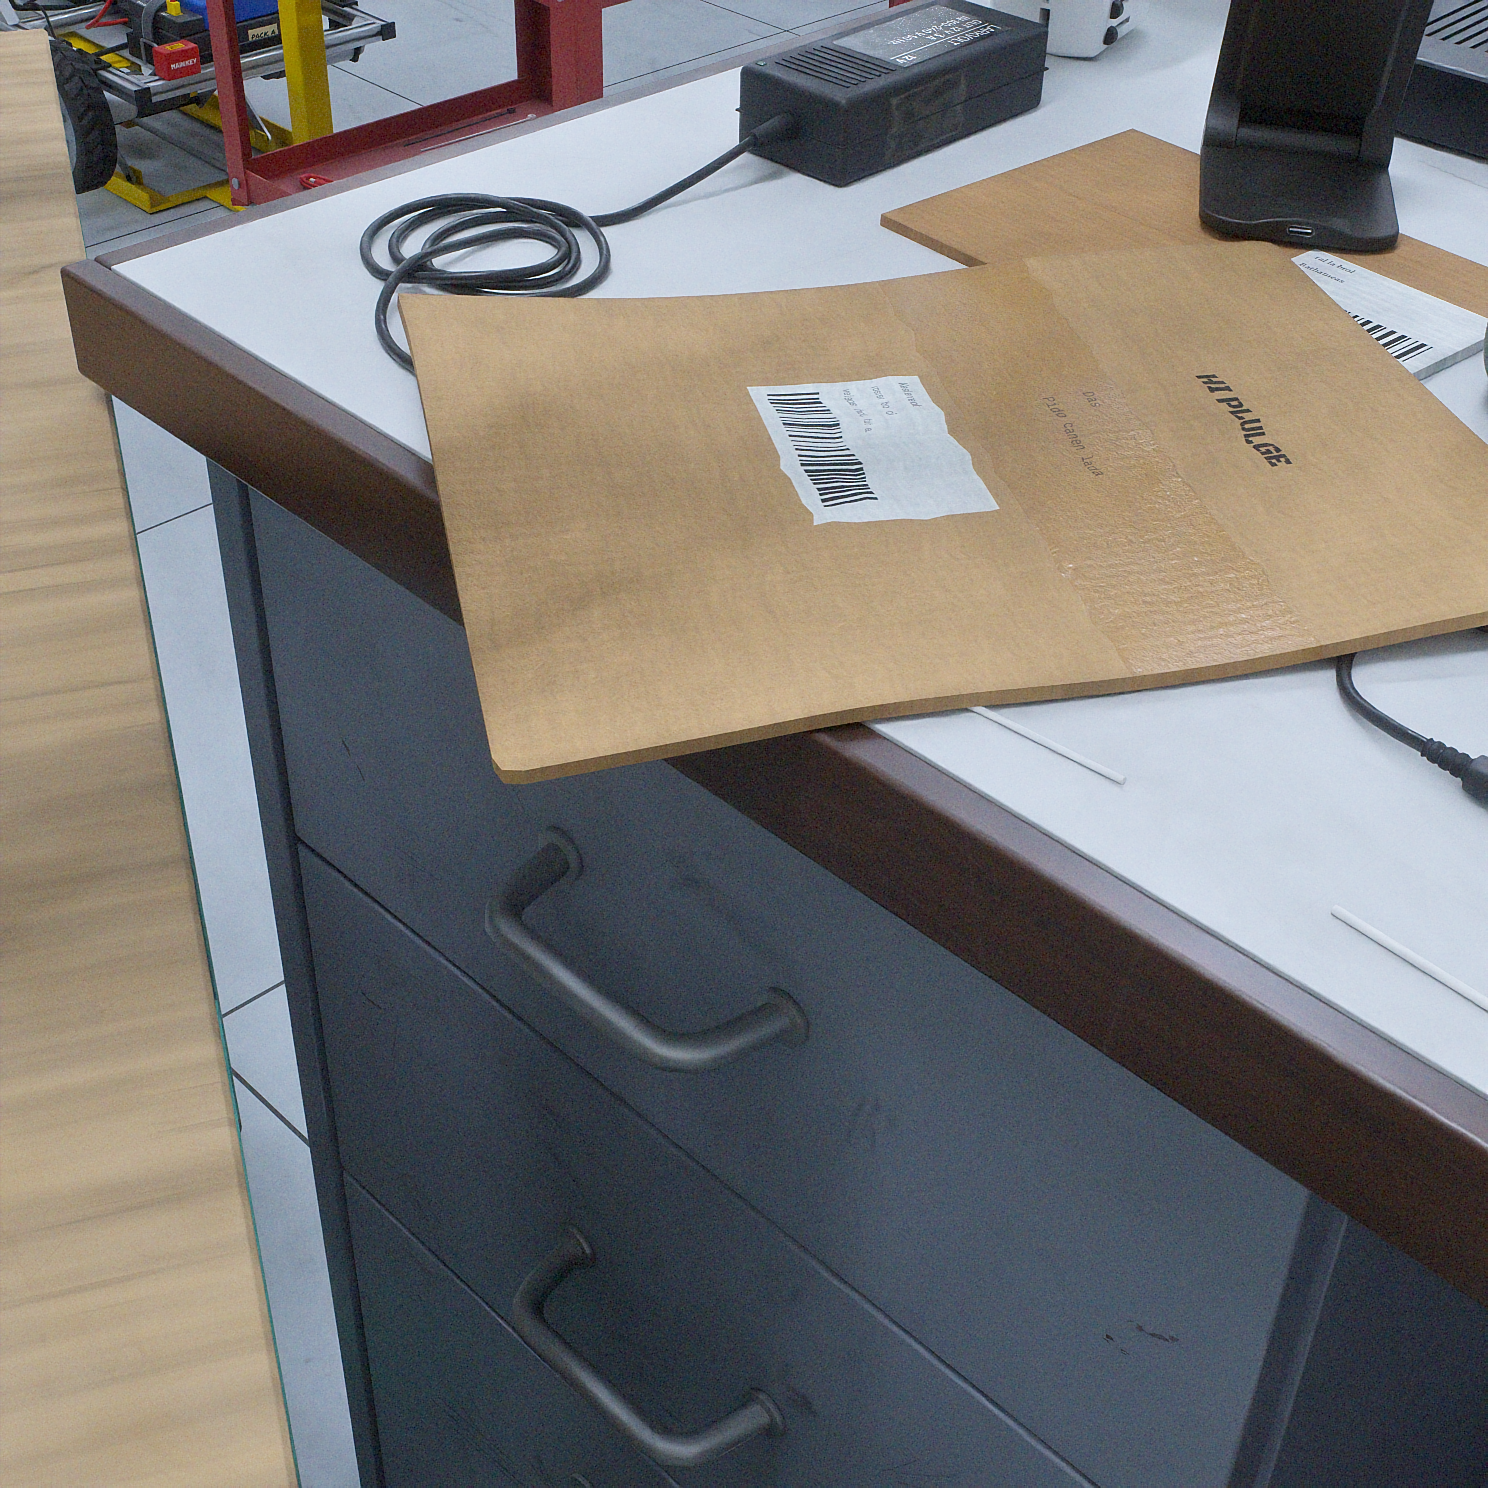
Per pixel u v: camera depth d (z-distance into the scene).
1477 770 0.452
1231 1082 0.419
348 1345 0.985
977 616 0.501
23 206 0.803
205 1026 0.457
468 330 0.597
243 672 0.755
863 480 0.552
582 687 0.480
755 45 3.098
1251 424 0.577
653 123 0.763
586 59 1.720
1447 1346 0.633
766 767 0.490
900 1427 0.639
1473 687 0.491
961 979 0.523
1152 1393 0.537
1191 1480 0.540
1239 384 0.594
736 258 0.672
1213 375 0.598
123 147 2.729
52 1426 0.377
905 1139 0.571
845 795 0.472
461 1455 0.938
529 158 0.734
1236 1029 0.411
